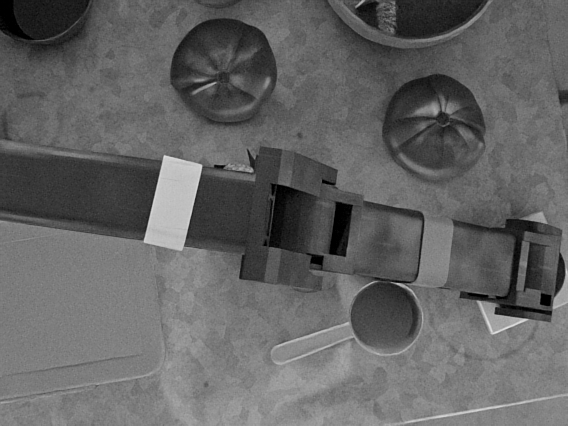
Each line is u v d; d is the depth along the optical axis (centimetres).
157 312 108.7
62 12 119.2
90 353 108.1
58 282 108.3
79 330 108.2
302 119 119.8
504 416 206.8
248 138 119.5
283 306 118.7
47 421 117.2
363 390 118.5
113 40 119.5
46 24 119.1
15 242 108.4
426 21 108.8
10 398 107.8
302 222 87.9
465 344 119.1
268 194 82.0
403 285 115.3
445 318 119.2
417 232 95.9
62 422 117.2
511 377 119.1
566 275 118.7
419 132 114.7
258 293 118.6
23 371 107.8
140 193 82.9
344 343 118.7
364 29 106.4
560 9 211.2
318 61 120.2
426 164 114.7
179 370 117.9
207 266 118.6
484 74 120.7
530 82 120.8
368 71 120.3
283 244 87.7
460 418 206.5
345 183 119.6
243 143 119.4
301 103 119.9
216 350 118.2
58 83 119.1
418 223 95.9
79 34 119.4
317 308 118.8
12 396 107.8
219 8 120.1
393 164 119.9
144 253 108.9
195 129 119.3
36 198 83.3
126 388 117.6
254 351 118.3
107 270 108.6
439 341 119.0
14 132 118.6
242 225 82.4
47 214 83.2
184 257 118.6
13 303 108.1
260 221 81.9
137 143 119.0
